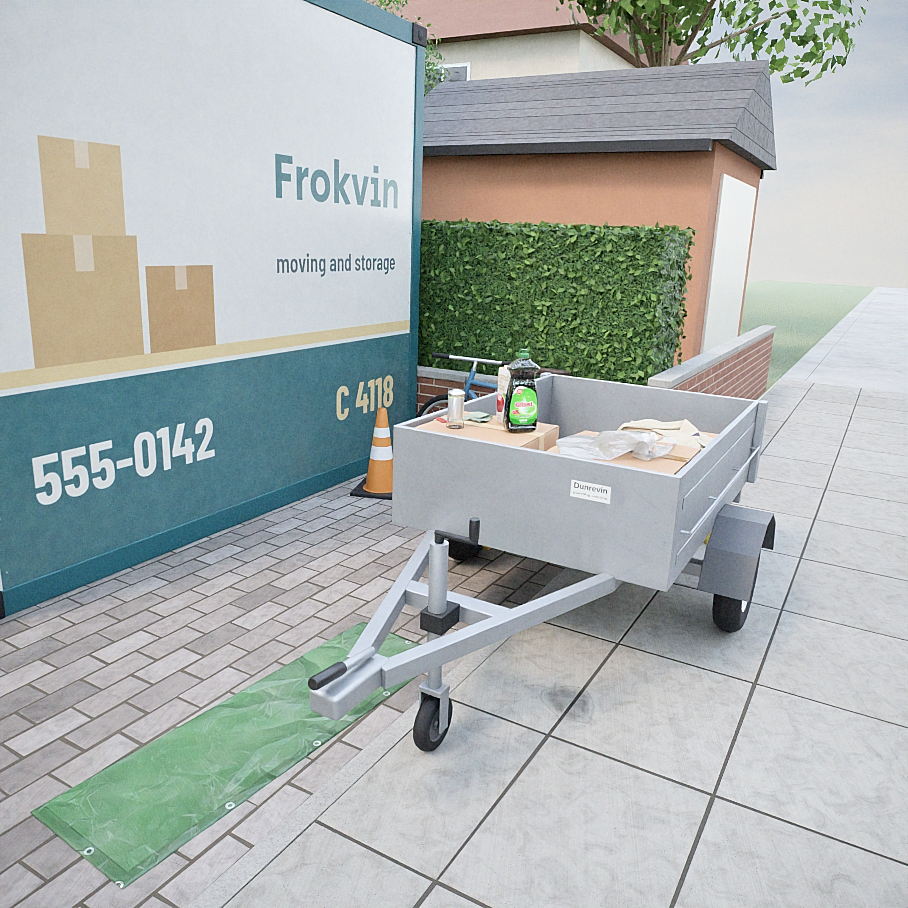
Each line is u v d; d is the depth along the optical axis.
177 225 3.039
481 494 2.394
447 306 4.758
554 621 2.798
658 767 2.030
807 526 3.863
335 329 4.007
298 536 3.496
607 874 1.675
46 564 2.783
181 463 3.258
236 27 3.124
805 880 1.674
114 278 2.834
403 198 4.339
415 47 4.200
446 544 1.914
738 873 1.689
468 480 2.407
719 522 2.644
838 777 2.011
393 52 4.041
